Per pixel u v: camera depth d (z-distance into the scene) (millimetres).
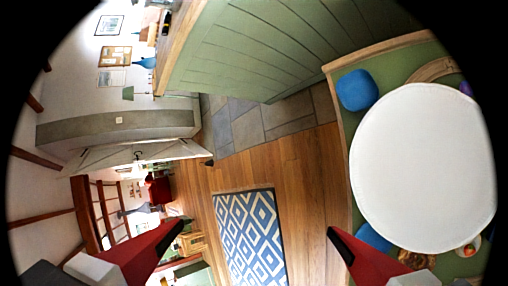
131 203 6628
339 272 1037
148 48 1659
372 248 66
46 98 869
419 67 180
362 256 61
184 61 487
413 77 197
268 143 1361
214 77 658
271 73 687
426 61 160
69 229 1665
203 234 3238
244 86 793
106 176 4333
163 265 3125
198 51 455
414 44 162
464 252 145
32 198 843
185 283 3005
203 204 2865
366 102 309
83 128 1308
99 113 1417
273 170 1383
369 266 55
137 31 1372
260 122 1379
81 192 2098
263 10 301
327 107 886
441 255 219
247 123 1517
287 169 1263
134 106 1705
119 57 1415
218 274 3098
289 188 1286
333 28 359
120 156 1672
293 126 1126
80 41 943
